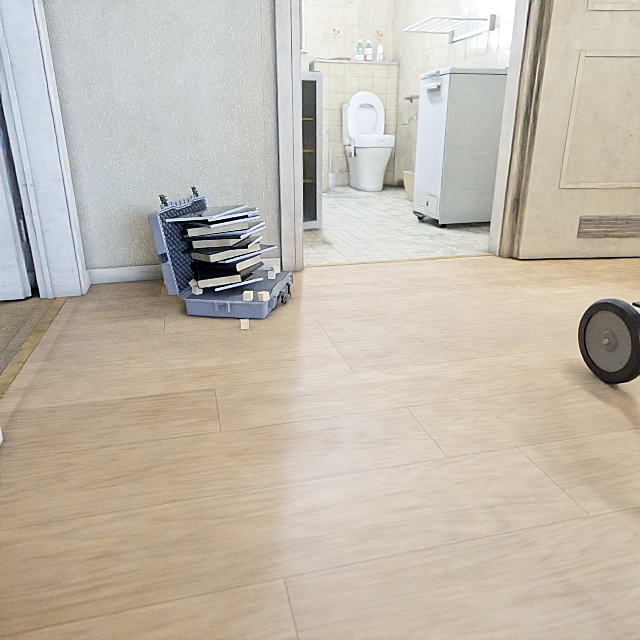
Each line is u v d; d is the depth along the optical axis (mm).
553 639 623
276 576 708
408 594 681
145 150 1939
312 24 5137
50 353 1409
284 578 705
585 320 1286
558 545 762
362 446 996
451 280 2088
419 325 1610
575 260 2403
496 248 2500
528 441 1013
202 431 1045
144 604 667
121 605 666
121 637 625
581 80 2159
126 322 1635
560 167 2272
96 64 1813
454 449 987
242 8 1867
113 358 1378
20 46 1614
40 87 1661
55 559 737
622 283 2046
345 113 5128
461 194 3135
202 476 910
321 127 2952
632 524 803
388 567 722
